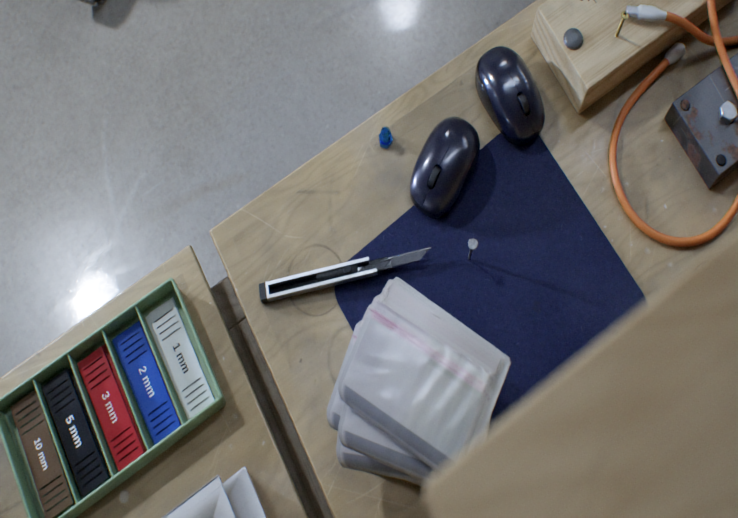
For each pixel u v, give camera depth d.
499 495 0.219
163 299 0.832
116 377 0.807
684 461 0.221
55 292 1.771
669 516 0.217
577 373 0.228
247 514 0.751
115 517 0.775
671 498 0.218
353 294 0.833
